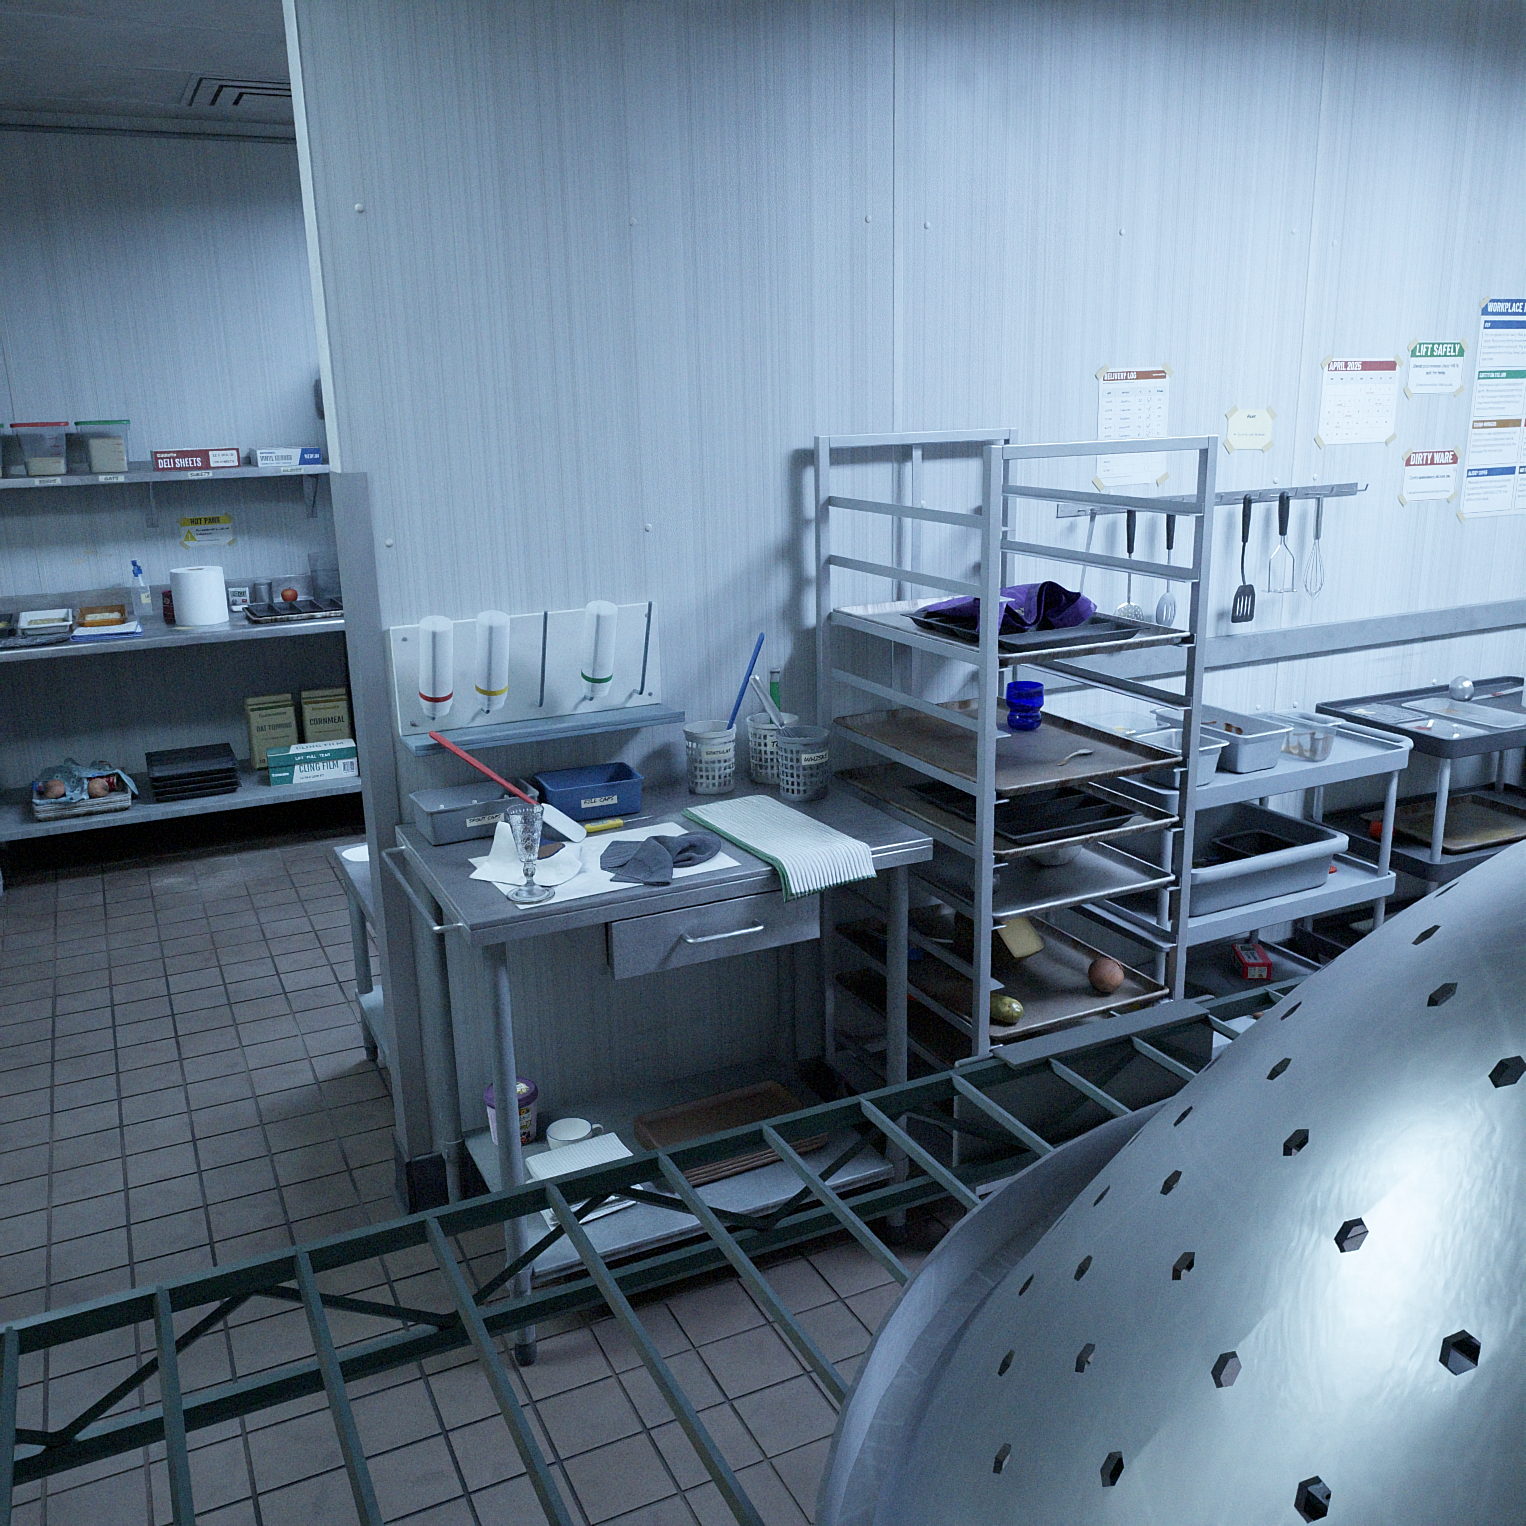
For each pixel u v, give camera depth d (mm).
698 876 2494
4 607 5416
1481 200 3751
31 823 5112
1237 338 3499
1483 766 4295
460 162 2608
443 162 2595
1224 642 3690
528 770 2943
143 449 5537
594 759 3003
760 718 3100
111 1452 257
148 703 5760
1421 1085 146
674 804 2919
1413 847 3744
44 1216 3094
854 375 3062
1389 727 3625
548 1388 2530
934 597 3235
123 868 5338
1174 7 3200
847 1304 2741
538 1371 2574
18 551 5429
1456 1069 144
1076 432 3352
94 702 5670
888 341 3079
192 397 5570
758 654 2932
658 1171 294
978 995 2718
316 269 2581
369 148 2535
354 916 3652
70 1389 2555
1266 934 4044
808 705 3203
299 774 5542
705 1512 2246
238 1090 3629
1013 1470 166
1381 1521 120
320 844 5565
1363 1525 121
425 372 2667
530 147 2656
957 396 3187
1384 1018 161
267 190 5517
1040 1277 198
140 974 4364
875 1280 2811
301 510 5847
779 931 2573
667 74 2737
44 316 5287
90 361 5387
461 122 2593
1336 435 3717
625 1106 3106
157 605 5653
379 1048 3458
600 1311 2736
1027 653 2576
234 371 5615
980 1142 340
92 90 4791
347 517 2664
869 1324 2681
